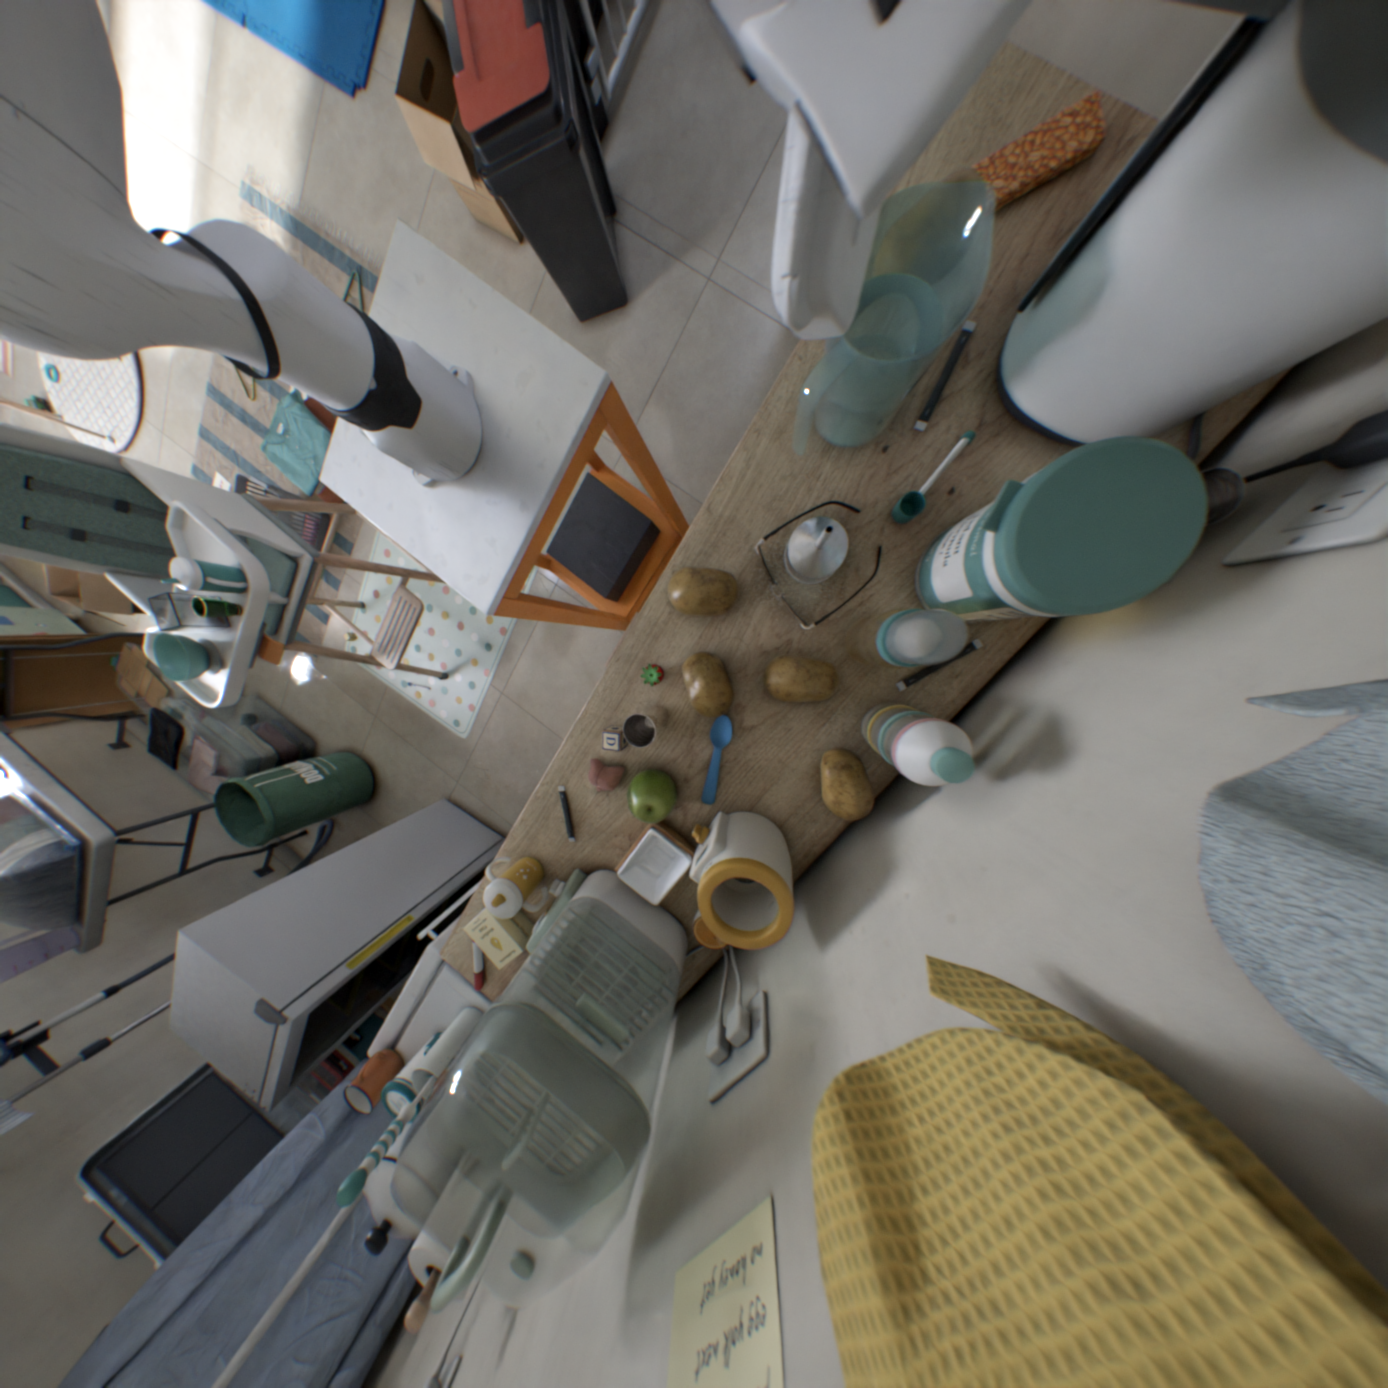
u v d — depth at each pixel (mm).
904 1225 156
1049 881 252
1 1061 1067
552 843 620
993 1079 167
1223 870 126
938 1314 134
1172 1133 120
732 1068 405
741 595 473
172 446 1737
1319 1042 126
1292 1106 135
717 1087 407
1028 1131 147
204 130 1399
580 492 1018
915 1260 148
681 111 1059
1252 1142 137
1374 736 132
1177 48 446
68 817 1170
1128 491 248
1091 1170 129
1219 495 299
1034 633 430
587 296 1133
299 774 1579
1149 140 210
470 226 1249
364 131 1268
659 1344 289
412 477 550
